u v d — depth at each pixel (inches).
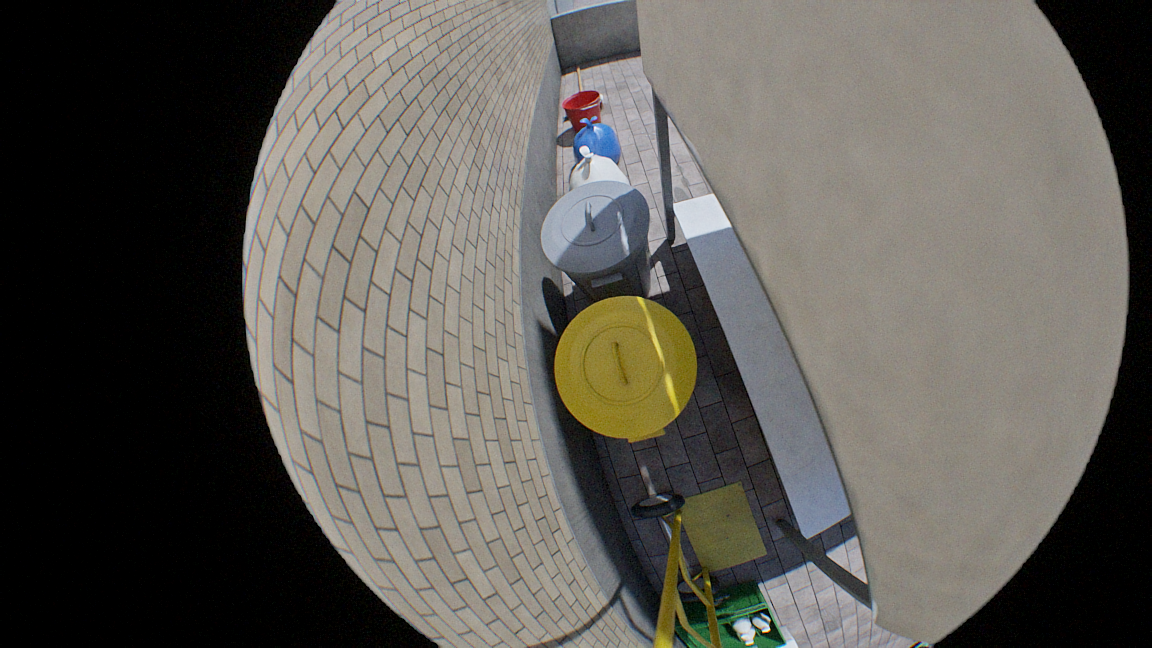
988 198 2.82
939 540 2.99
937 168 3.92
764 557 29.26
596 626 9.12
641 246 37.09
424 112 14.01
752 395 34.85
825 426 12.47
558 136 74.67
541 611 6.62
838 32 4.54
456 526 7.45
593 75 95.36
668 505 29.68
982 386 3.45
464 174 22.33
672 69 18.04
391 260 11.02
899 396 6.68
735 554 29.89
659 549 30.85
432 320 14.62
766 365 36.60
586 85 90.80
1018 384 2.26
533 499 17.55
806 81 6.85
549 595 9.24
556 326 42.06
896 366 6.76
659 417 25.44
